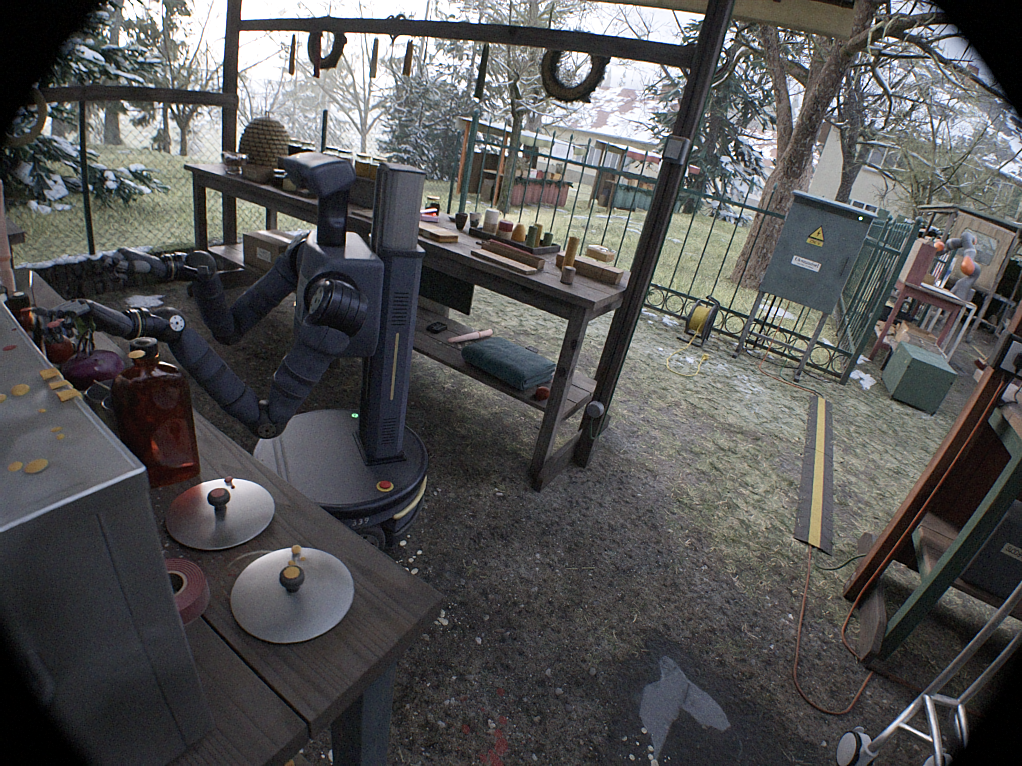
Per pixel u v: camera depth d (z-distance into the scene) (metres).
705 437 2.645
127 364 0.892
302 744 0.439
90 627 0.258
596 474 2.144
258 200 2.411
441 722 1.116
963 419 1.375
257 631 0.494
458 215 2.194
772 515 2.122
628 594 1.583
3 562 0.201
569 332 1.726
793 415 3.132
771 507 2.175
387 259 1.223
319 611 0.531
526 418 2.438
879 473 2.672
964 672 1.459
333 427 1.627
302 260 1.210
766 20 1.863
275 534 0.625
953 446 1.405
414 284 1.281
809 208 3.381
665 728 1.196
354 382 2.432
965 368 5.682
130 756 0.312
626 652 1.386
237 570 0.564
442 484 1.886
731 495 2.201
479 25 1.849
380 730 0.700
